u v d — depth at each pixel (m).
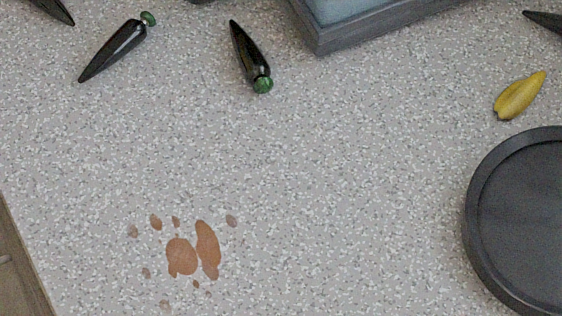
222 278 0.993
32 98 1.078
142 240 1.009
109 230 1.013
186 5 1.134
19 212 1.019
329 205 1.030
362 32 1.093
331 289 0.991
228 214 1.023
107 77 1.091
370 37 1.106
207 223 1.019
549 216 1.011
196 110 1.075
